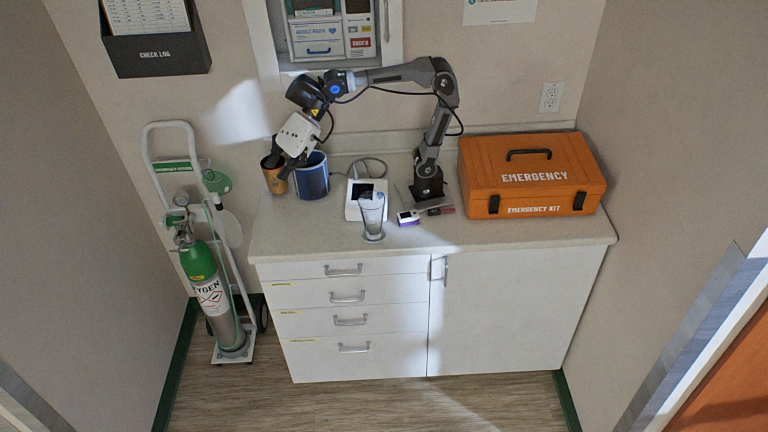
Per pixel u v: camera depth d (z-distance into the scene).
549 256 1.522
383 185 1.537
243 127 1.703
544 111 1.693
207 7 1.427
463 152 1.553
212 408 2.041
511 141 1.582
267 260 1.454
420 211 1.541
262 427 1.977
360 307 1.666
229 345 2.103
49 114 1.402
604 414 1.618
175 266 2.174
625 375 1.458
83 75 1.555
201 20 1.451
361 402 2.032
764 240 0.910
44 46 1.396
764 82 0.876
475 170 1.486
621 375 1.483
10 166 1.243
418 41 1.516
